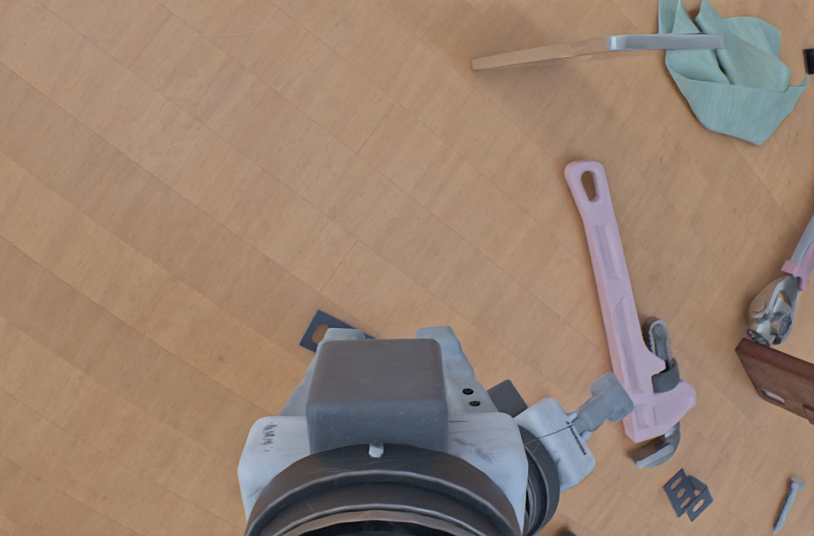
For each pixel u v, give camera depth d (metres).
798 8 0.548
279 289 0.435
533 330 0.503
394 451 0.152
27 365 0.387
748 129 0.521
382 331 0.463
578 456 0.348
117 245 0.395
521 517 0.173
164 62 0.385
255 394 0.441
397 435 0.154
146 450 0.423
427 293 0.469
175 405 0.424
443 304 0.475
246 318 0.431
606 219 0.488
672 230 0.532
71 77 0.367
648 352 0.517
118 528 0.424
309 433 0.155
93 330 0.399
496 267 0.483
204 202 0.409
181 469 0.433
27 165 0.367
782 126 0.560
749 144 0.548
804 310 0.614
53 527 0.408
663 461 0.553
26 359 0.386
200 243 0.413
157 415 0.421
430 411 0.152
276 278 0.433
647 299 0.536
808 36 0.557
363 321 0.457
